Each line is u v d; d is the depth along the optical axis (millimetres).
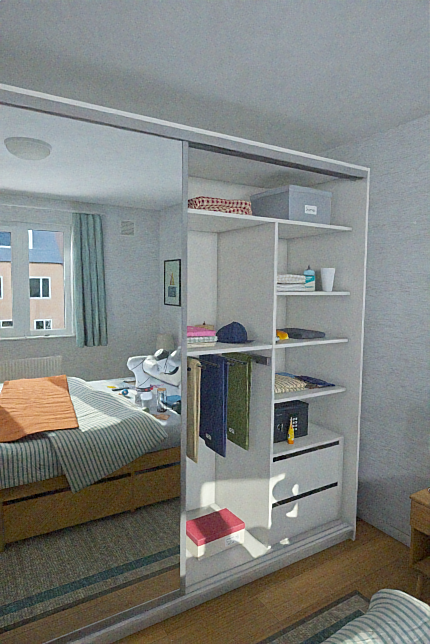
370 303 2664
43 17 1486
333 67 1811
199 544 2187
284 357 3011
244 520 2486
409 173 2405
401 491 2513
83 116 1544
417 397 2406
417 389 2405
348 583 2160
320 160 2167
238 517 2541
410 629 1083
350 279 2484
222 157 2137
